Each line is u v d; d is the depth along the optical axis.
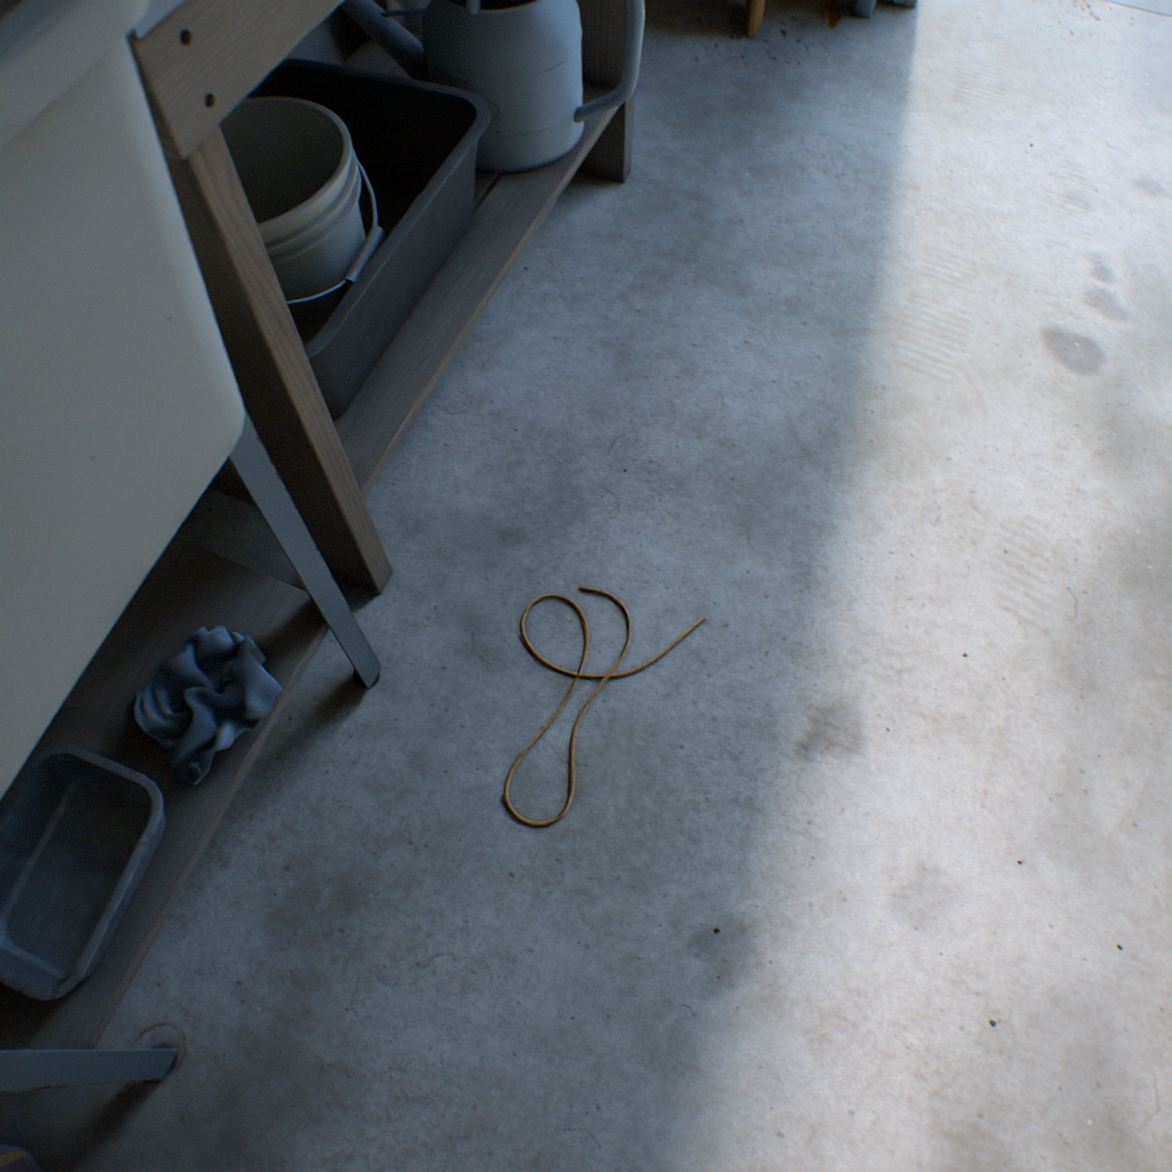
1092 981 0.929
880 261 1.443
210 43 0.536
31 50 0.335
